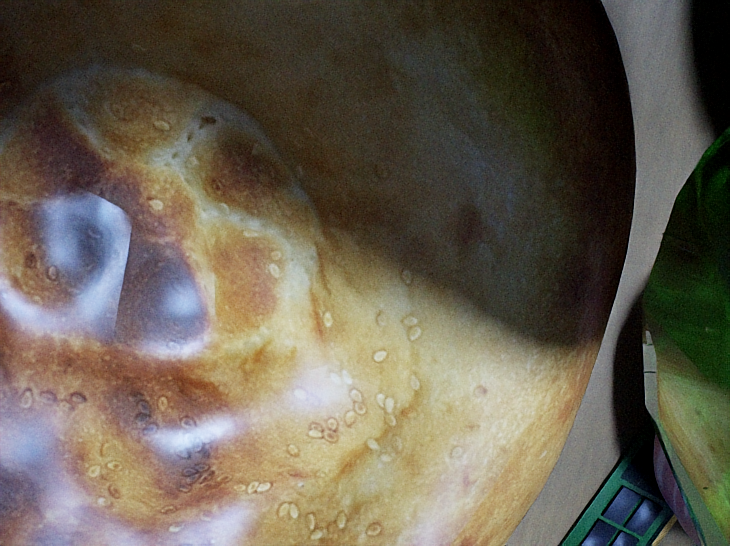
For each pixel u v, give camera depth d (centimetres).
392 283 15.1
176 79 13.7
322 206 14.7
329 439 16.2
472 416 15.5
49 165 14.2
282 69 13.0
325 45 12.6
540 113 13.0
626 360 20.7
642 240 19.7
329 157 13.8
